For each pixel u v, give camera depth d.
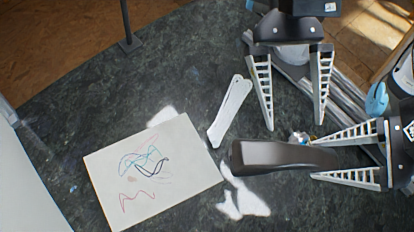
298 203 0.720
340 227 0.697
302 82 0.859
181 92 0.839
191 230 0.668
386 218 0.715
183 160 0.746
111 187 0.695
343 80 0.881
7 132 0.634
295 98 0.866
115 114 0.788
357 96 0.865
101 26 2.123
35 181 0.613
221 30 0.966
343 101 0.846
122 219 0.663
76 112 0.779
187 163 0.743
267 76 0.411
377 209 0.726
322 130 0.824
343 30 2.363
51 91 0.802
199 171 0.736
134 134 0.766
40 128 0.746
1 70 1.870
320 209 0.716
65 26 2.101
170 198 0.698
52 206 0.611
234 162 0.384
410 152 0.296
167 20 0.966
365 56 2.249
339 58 2.198
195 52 0.911
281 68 0.868
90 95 0.808
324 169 0.428
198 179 0.727
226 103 0.808
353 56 2.230
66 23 2.117
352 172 0.400
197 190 0.714
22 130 0.737
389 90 0.609
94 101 0.800
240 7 1.030
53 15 2.151
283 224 0.692
